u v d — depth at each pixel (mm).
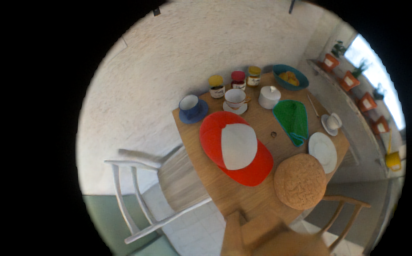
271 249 83
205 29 182
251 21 203
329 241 422
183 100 345
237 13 158
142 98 257
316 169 263
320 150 377
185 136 363
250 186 320
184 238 781
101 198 305
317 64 388
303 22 222
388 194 185
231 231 171
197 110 361
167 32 128
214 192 312
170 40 157
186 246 749
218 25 185
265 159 343
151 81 234
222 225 878
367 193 365
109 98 142
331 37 237
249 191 320
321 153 373
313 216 675
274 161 356
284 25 242
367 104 251
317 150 376
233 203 305
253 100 435
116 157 323
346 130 524
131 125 298
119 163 285
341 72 351
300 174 255
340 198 407
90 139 137
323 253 51
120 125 249
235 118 263
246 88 459
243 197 313
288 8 148
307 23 227
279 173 298
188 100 363
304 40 354
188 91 388
